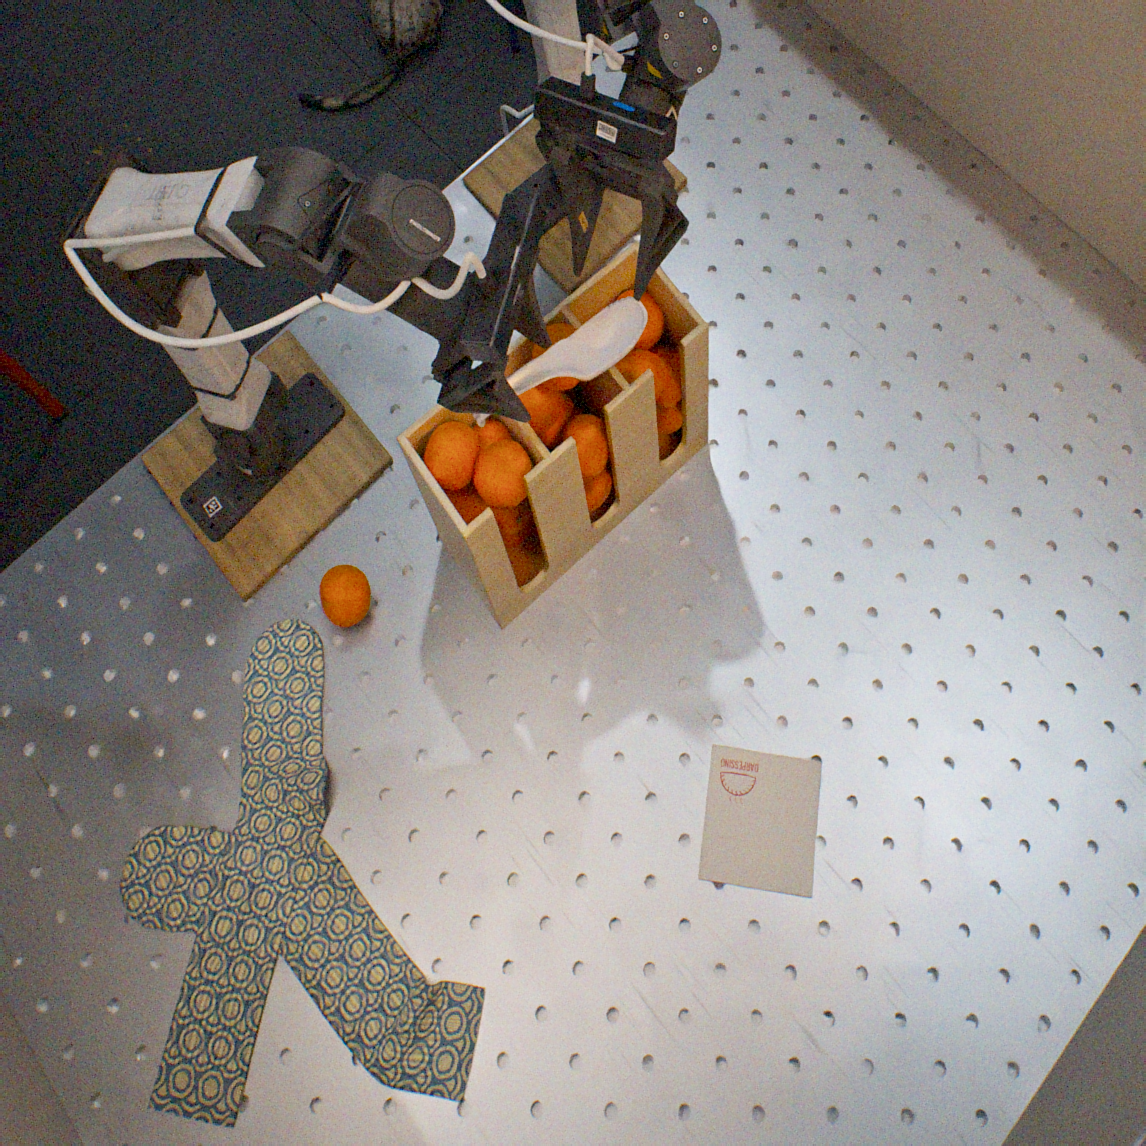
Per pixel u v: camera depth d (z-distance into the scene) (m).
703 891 1.277
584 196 1.139
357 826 1.306
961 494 1.467
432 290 0.973
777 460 1.488
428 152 2.683
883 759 1.344
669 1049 1.214
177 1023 1.222
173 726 1.353
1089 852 1.303
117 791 1.332
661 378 1.320
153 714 1.359
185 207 1.011
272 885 1.274
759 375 1.538
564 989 1.237
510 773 1.329
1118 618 1.401
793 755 1.336
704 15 1.055
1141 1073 0.911
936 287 1.592
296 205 0.962
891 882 1.280
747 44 1.771
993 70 1.571
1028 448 1.493
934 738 1.343
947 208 1.646
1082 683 1.369
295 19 2.850
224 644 1.392
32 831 1.306
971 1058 1.209
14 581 1.426
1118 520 1.452
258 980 1.238
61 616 1.408
